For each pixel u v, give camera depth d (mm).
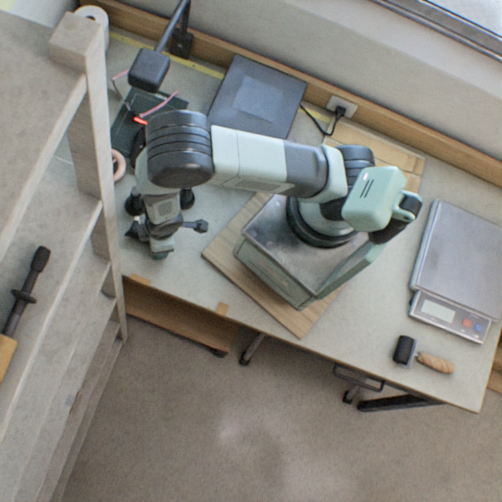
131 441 2221
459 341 1594
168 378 2295
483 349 1599
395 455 2354
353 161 1163
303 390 2361
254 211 1577
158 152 943
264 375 2352
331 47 1487
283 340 1540
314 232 1297
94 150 694
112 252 1121
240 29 1544
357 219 909
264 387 2341
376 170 923
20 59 533
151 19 1577
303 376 2373
